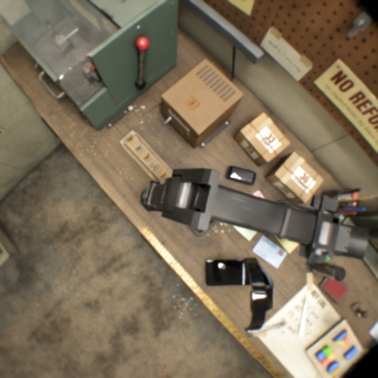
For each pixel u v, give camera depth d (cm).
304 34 45.9
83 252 165.0
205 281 71.9
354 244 38.1
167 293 159.4
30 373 153.9
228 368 150.7
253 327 46.7
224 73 81.0
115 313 158.7
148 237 74.5
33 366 154.7
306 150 76.5
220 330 154.7
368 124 47.9
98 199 169.6
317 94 55.2
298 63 53.1
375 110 43.9
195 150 77.8
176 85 65.0
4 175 152.5
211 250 73.4
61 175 172.9
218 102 64.0
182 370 151.7
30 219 169.4
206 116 63.6
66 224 168.0
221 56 78.9
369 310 68.4
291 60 54.1
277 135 69.3
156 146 78.4
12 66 84.8
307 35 45.5
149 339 155.5
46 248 166.2
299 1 40.8
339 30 38.7
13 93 108.1
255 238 73.4
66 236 166.9
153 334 155.9
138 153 74.8
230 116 78.9
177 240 74.2
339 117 54.4
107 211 168.2
